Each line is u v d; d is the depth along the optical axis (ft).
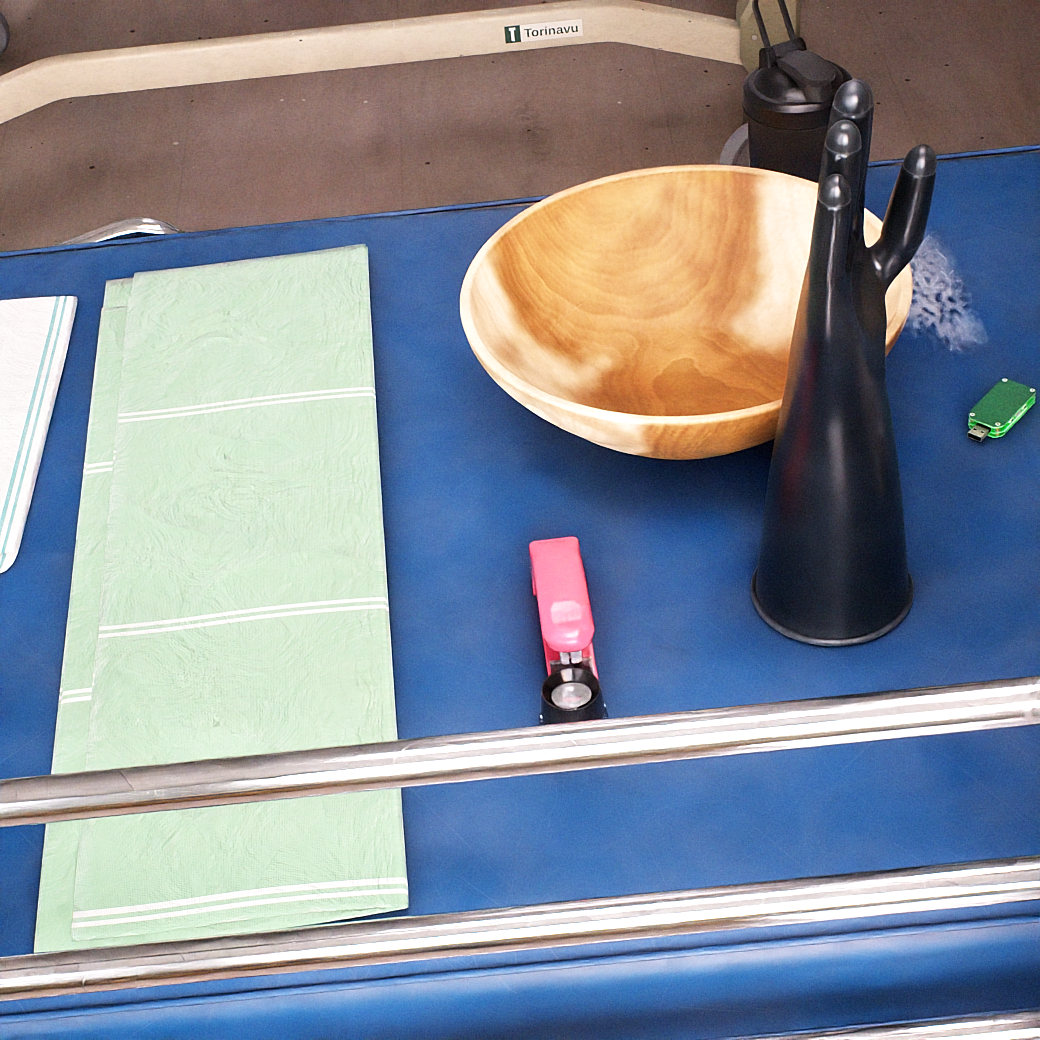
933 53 11.699
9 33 12.494
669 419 4.903
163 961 3.832
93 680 4.896
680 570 5.060
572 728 3.532
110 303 6.110
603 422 4.945
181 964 3.830
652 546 5.132
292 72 10.199
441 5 12.656
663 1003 4.297
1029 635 4.798
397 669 4.878
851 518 4.615
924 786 4.495
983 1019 4.128
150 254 6.354
